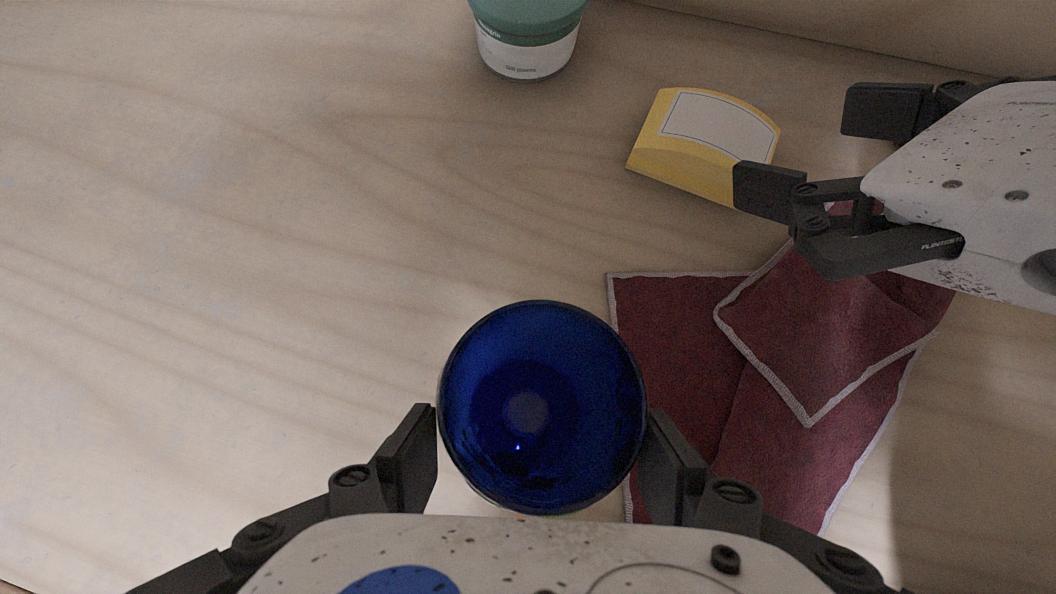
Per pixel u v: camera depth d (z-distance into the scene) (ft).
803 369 0.839
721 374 0.899
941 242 0.532
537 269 0.996
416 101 1.161
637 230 1.027
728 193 1.022
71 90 1.184
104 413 0.896
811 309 0.866
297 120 1.143
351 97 1.168
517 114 1.144
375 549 0.226
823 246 0.589
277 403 0.900
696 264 0.997
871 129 0.805
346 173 1.087
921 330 0.835
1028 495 0.831
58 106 1.166
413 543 0.230
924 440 0.865
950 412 0.883
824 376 0.840
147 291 0.986
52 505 0.839
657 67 1.194
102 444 0.876
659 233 1.024
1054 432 0.868
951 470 0.846
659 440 0.390
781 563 0.218
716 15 1.235
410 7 1.278
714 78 1.179
